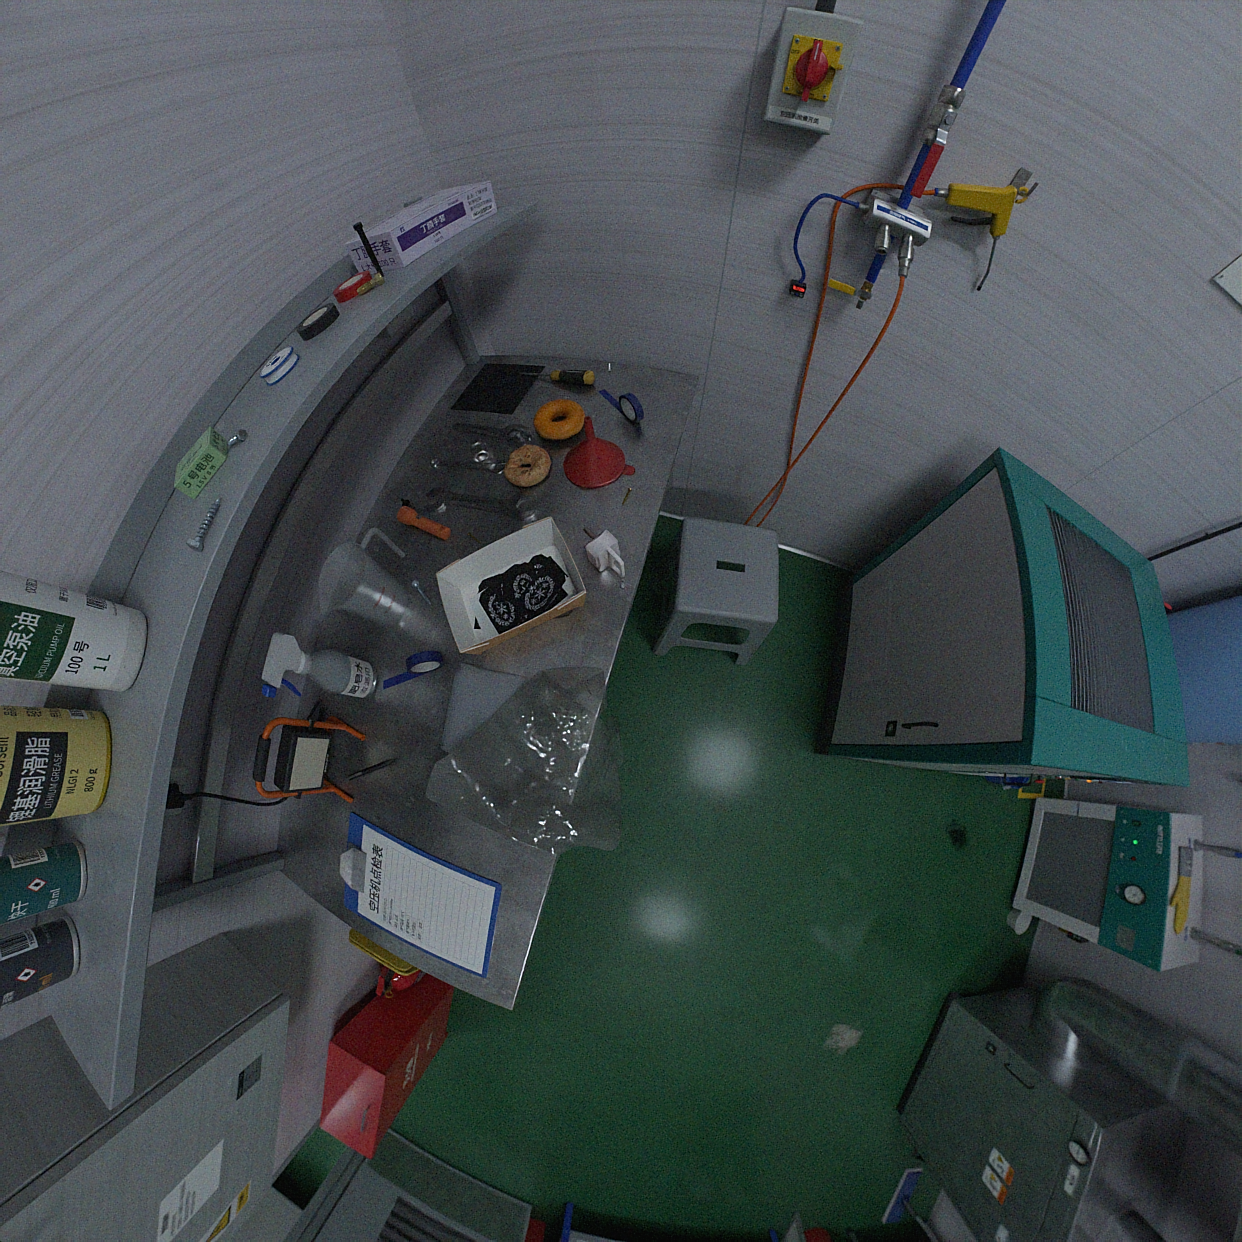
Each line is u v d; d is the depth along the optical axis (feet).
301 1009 1.378
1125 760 1.088
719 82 0.675
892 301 1.535
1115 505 1.652
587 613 2.008
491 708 1.851
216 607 1.157
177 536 0.670
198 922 0.835
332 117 0.551
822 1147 1.950
